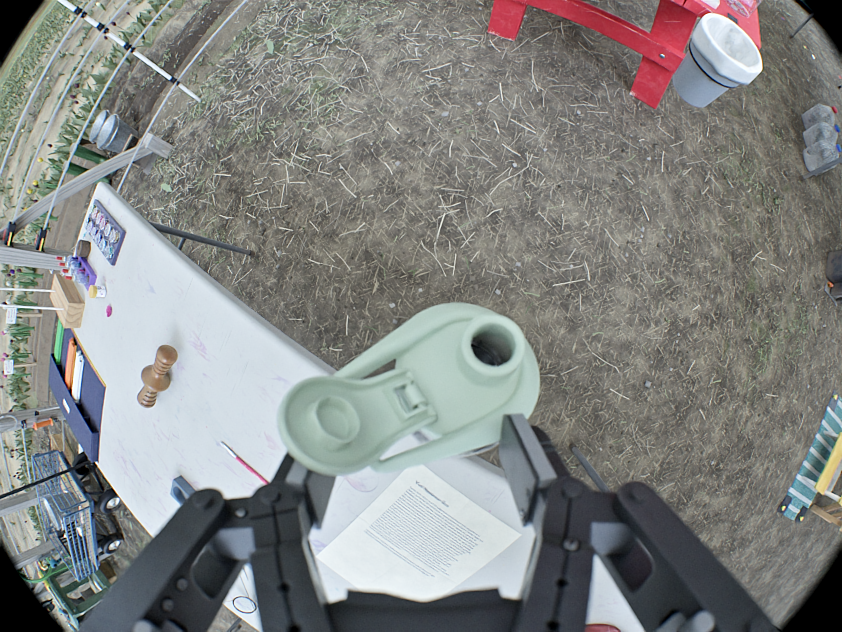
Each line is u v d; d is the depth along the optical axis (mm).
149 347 516
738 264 967
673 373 1010
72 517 1028
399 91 1233
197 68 1415
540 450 88
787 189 904
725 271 980
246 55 1410
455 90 1193
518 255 1130
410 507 419
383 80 1249
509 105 1154
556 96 1123
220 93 1420
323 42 1320
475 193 1163
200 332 490
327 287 1242
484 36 1183
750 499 878
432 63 1216
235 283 1320
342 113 1272
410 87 1226
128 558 1504
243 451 468
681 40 659
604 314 1070
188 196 1406
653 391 1021
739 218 969
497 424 116
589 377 1069
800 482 798
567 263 1100
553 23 1132
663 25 654
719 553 881
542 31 1140
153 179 1478
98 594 1178
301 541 52
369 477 431
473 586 397
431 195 1190
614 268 1069
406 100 1226
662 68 829
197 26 1471
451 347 137
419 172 1202
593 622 354
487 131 1165
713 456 948
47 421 1114
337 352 1224
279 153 1314
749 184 956
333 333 1230
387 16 1269
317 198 1268
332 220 1251
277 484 72
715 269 990
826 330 830
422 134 1207
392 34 1257
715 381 968
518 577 386
